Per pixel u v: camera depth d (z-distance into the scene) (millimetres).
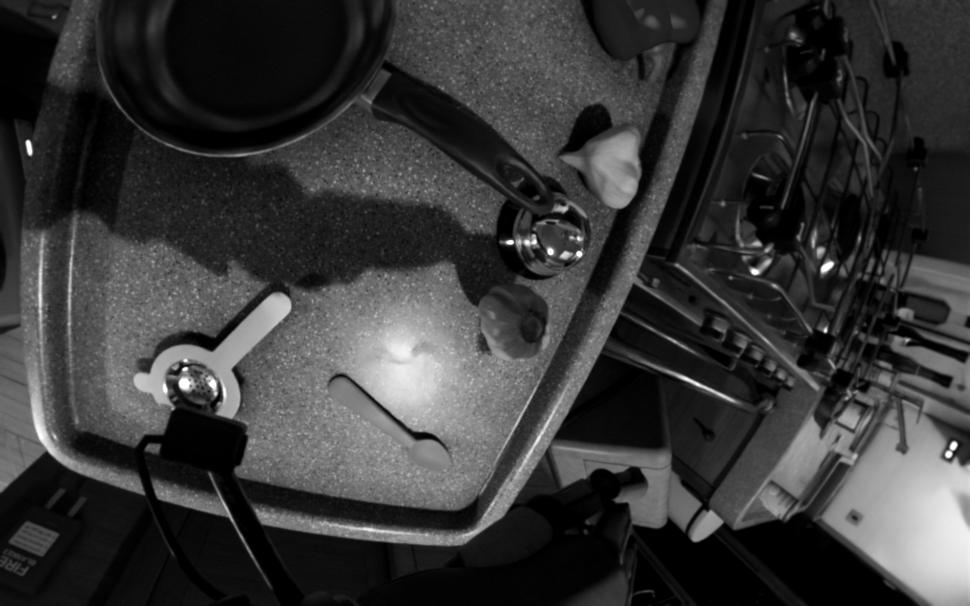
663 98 242
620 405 727
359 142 216
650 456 583
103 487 868
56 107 130
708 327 403
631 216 262
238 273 228
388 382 286
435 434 317
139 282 210
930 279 351
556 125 239
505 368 308
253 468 288
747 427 682
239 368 253
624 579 96
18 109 207
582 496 129
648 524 700
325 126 206
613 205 239
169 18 147
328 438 293
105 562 663
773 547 2780
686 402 882
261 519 276
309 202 223
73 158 158
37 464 770
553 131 240
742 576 1525
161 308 221
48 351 185
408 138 222
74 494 778
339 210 230
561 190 259
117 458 237
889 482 1014
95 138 166
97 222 187
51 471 787
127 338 221
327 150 213
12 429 974
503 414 327
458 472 343
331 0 171
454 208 247
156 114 157
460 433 324
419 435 314
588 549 102
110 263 199
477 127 184
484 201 250
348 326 261
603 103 238
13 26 434
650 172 248
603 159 216
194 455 86
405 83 176
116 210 188
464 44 203
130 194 188
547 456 794
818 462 827
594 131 246
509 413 329
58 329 192
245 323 229
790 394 589
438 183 238
